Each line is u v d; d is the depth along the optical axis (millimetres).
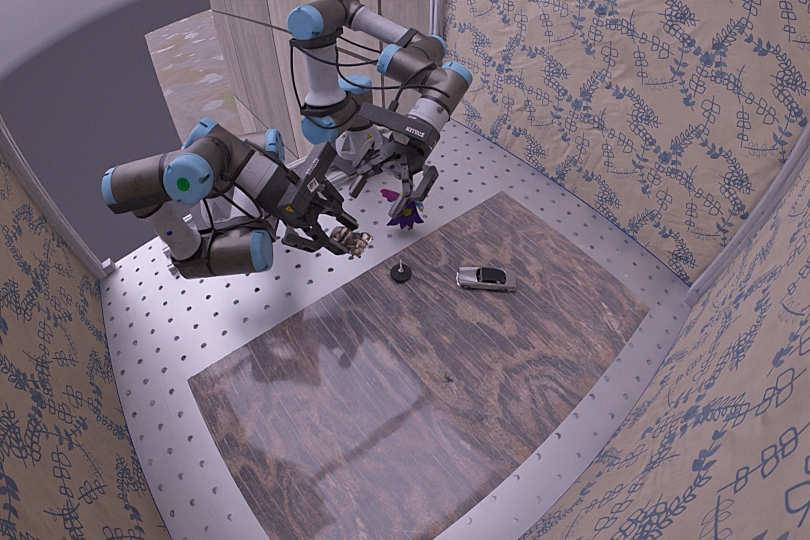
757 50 312
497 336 623
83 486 277
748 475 125
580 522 301
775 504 82
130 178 367
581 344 605
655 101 550
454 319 648
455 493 457
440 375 580
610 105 645
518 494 450
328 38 585
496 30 766
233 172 467
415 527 425
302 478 471
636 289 679
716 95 431
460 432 518
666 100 528
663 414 363
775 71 302
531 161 931
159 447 479
